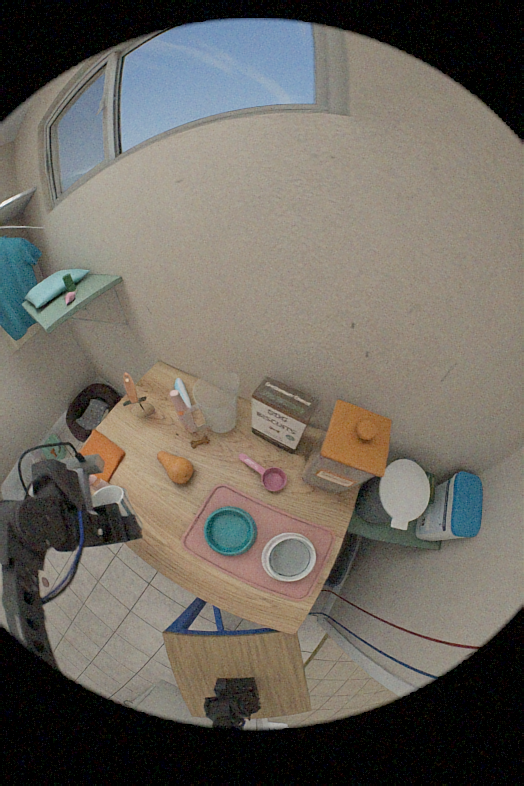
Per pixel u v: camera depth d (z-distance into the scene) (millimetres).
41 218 476
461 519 274
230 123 158
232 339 499
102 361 1298
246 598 287
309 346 407
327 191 201
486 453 310
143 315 611
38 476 146
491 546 158
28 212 484
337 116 109
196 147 202
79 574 657
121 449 511
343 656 357
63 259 625
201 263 381
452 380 281
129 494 438
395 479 390
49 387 1268
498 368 204
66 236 500
